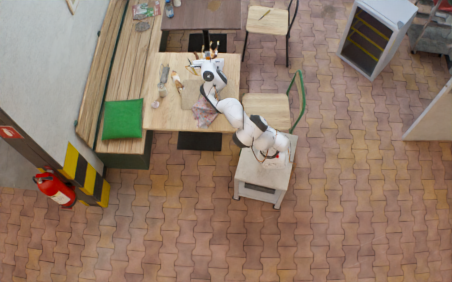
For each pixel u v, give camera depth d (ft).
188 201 10.718
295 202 10.651
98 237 10.288
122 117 9.829
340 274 9.760
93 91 9.524
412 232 10.147
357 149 11.273
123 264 9.975
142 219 10.511
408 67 12.529
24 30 6.016
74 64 8.459
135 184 10.939
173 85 9.442
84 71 9.113
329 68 12.489
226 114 7.065
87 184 9.083
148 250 10.145
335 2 13.787
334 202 10.619
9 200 10.720
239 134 7.055
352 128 11.565
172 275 9.858
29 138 6.204
